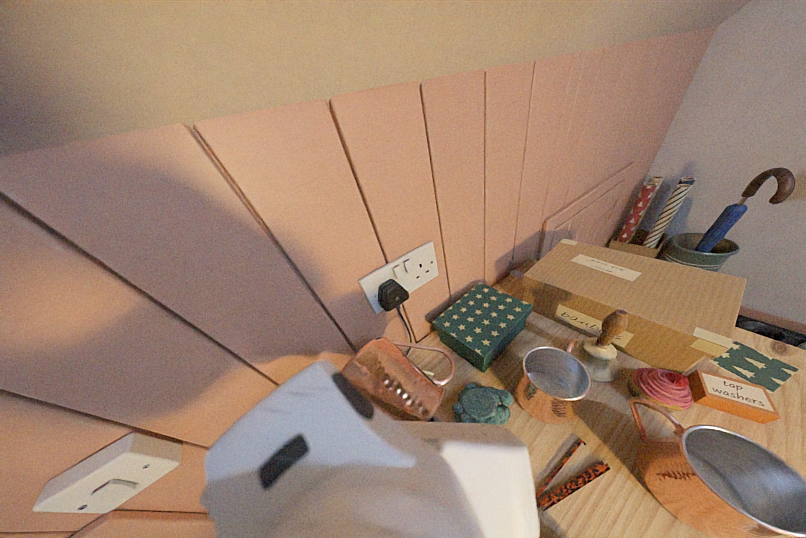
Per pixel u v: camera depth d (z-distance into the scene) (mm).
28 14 103
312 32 167
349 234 302
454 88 297
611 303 375
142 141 168
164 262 205
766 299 1015
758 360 359
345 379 123
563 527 265
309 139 229
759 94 773
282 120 210
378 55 211
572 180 628
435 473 90
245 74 169
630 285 397
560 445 324
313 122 225
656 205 1125
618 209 1062
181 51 140
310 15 158
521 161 454
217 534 83
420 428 184
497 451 138
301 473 88
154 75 143
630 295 381
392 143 281
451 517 70
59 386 201
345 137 248
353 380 241
